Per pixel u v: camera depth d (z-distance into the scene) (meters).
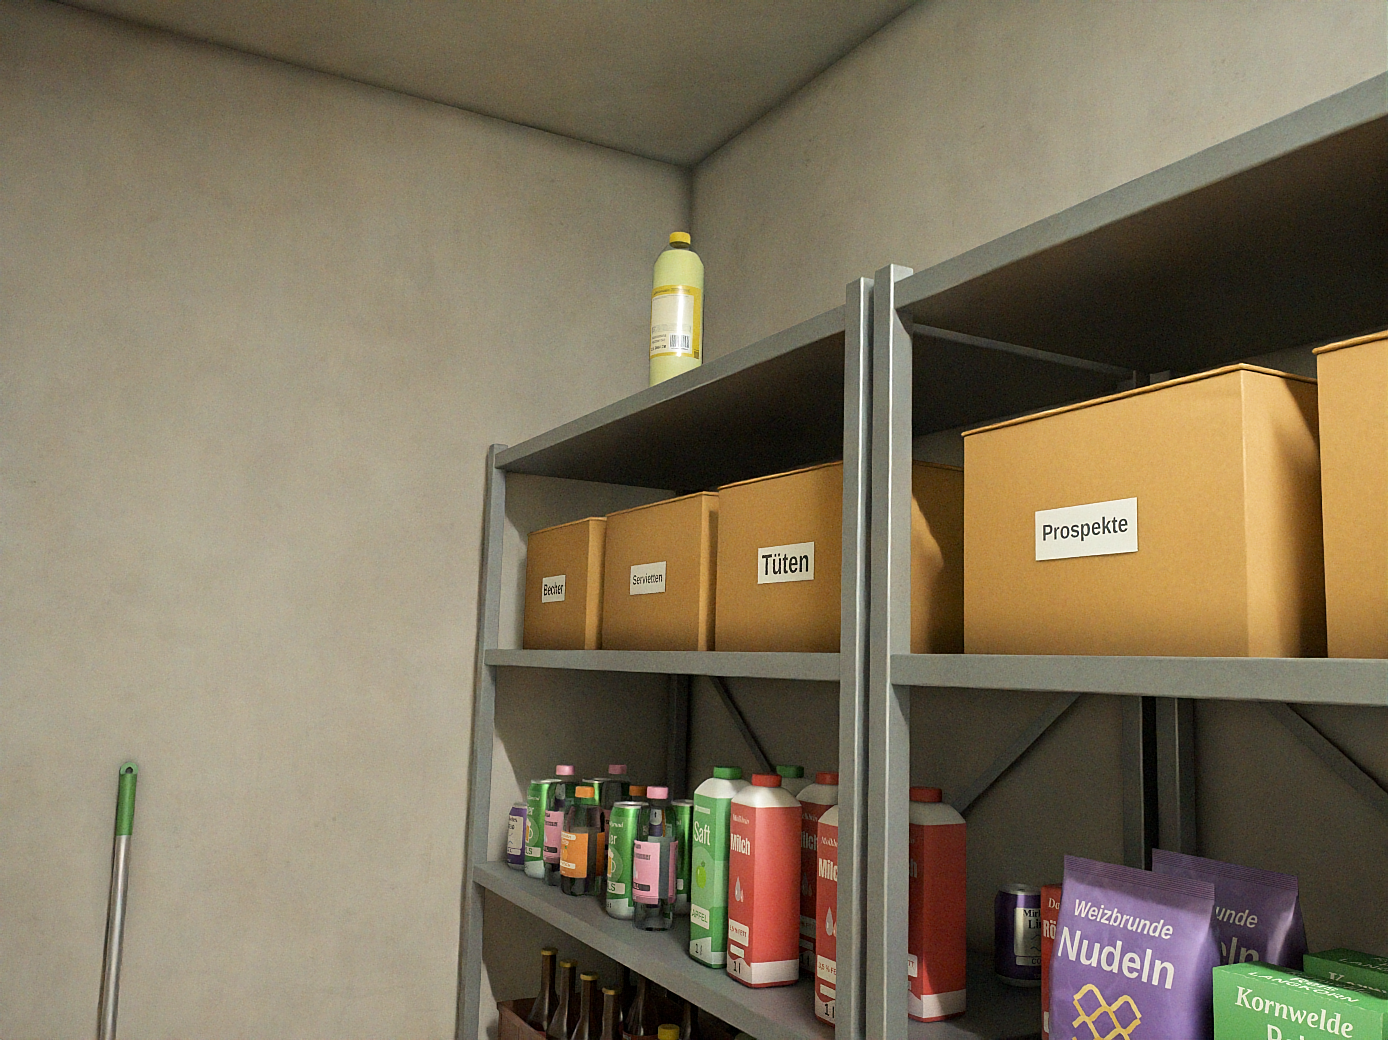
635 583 1.779
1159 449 0.943
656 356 1.703
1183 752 1.327
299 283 2.178
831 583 1.336
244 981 2.020
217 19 2.060
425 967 2.172
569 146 2.480
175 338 2.064
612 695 2.408
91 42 2.043
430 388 2.282
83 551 1.963
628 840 1.735
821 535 1.361
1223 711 1.320
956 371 1.415
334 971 2.093
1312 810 1.218
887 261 1.949
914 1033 1.230
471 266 2.347
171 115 2.096
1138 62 1.511
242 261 2.132
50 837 1.900
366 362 2.226
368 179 2.261
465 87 2.278
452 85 2.271
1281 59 1.327
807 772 2.024
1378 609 0.778
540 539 2.160
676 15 2.002
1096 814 1.465
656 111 2.352
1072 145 1.601
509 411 2.357
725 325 2.421
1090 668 0.917
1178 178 0.883
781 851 1.409
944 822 1.302
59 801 1.911
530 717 2.318
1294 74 1.311
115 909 1.886
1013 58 1.720
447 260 2.324
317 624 2.136
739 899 1.416
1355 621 0.791
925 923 1.276
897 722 1.134
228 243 2.123
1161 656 0.863
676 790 2.370
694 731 2.388
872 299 1.233
